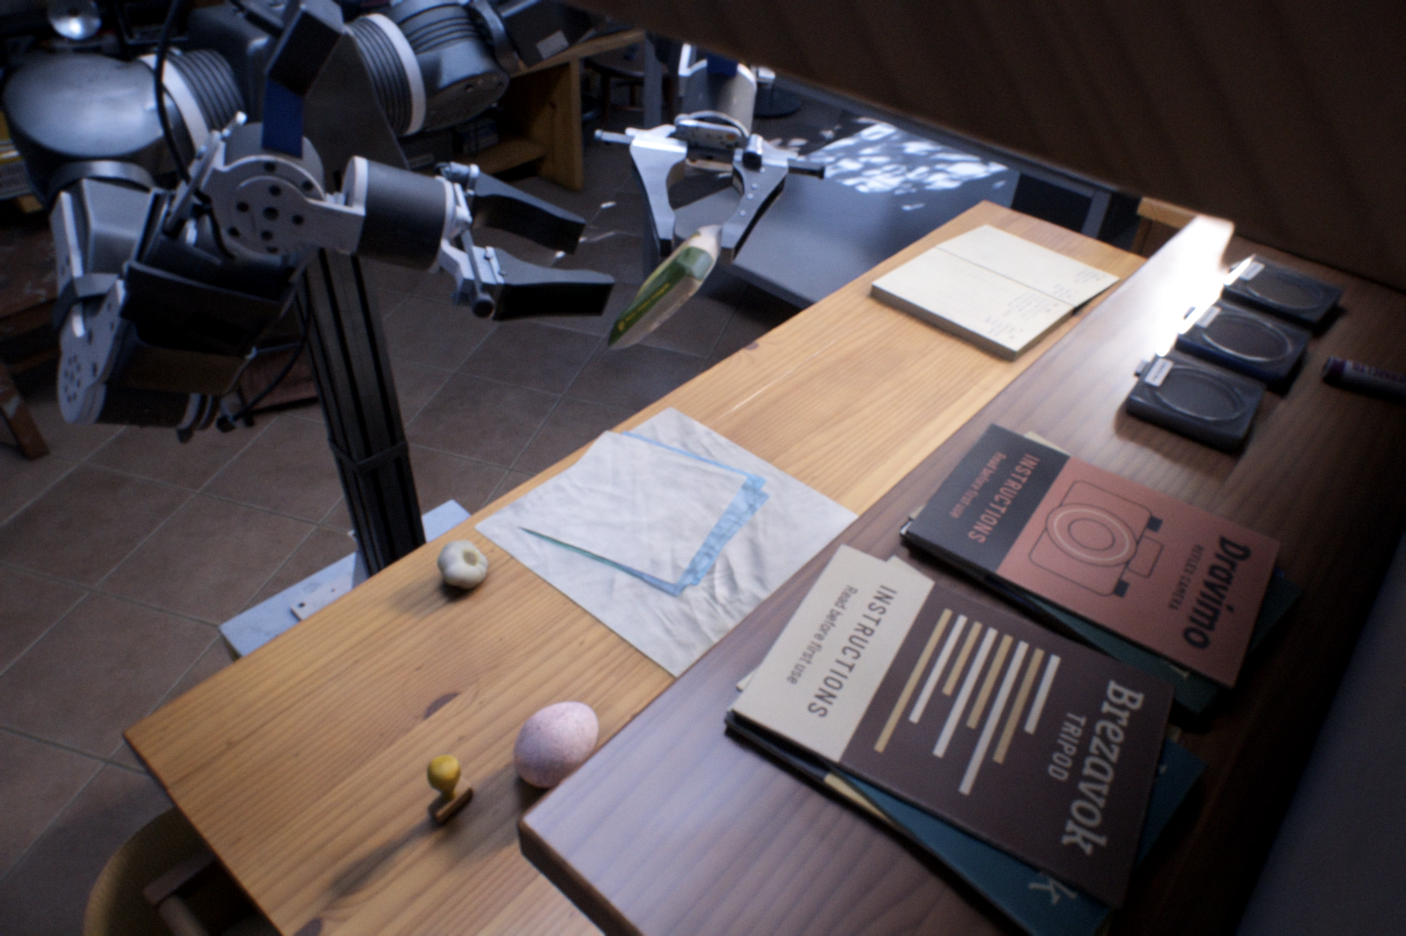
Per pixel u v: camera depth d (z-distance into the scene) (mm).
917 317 1365
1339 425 549
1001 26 95
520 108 3349
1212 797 359
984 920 319
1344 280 687
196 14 769
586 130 3813
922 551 449
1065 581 424
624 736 363
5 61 2407
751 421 1156
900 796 339
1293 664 411
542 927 688
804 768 351
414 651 866
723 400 1185
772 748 357
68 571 1921
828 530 1019
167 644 1801
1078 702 374
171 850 1270
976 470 478
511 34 884
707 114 715
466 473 2217
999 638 396
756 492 1052
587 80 4123
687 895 319
